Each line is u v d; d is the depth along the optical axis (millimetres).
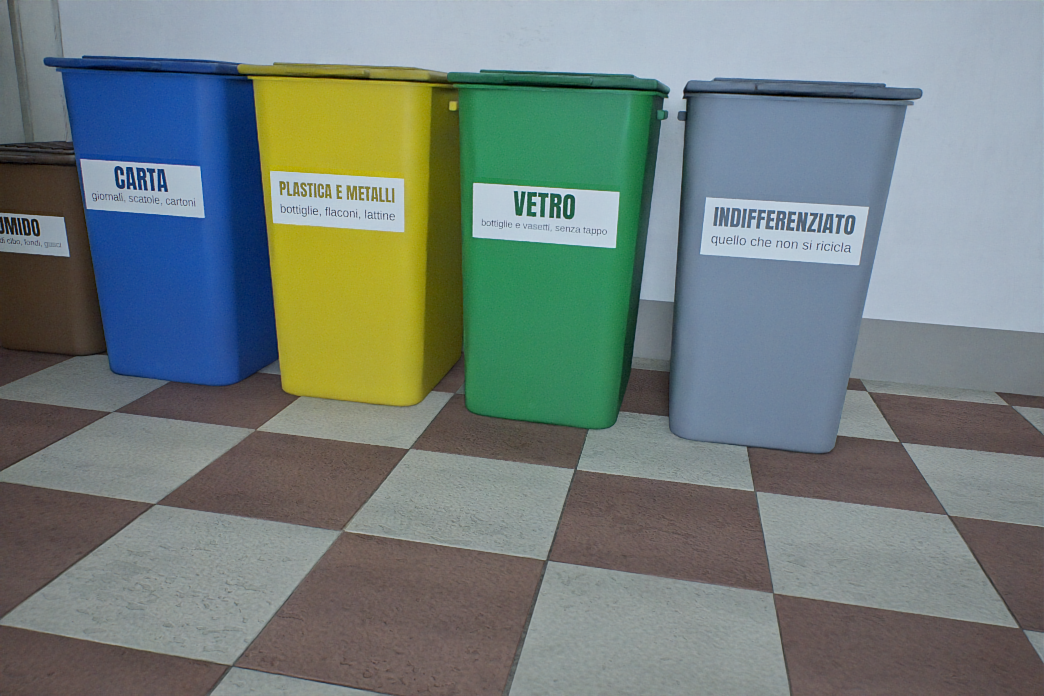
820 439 985
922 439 1057
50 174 1143
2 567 694
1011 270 1205
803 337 950
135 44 1381
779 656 622
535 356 1024
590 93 913
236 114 1055
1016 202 1179
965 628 666
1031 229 1185
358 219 1014
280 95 986
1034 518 857
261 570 705
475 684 578
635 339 1347
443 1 1262
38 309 1218
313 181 1010
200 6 1340
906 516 850
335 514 805
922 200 1203
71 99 1046
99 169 1066
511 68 1269
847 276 920
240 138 1072
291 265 1052
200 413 1041
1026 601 707
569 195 952
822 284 928
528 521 807
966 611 689
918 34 1146
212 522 780
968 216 1197
